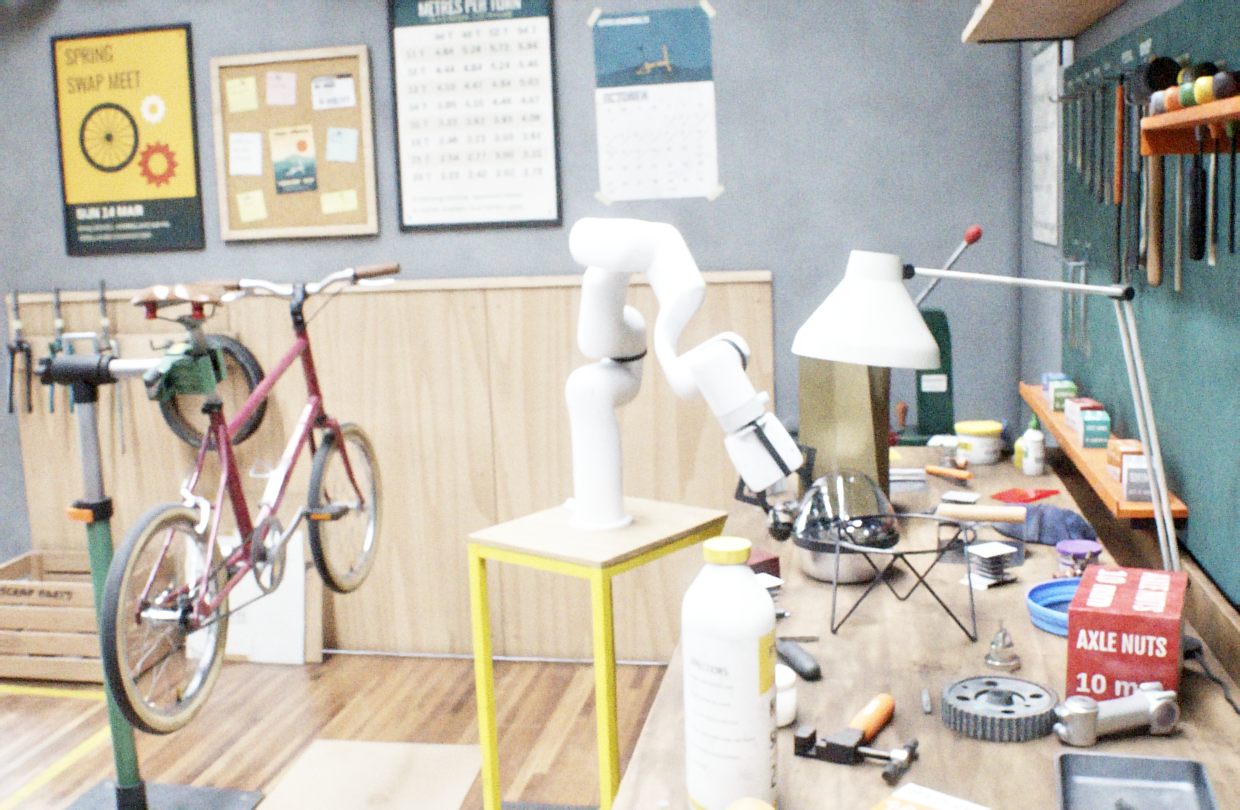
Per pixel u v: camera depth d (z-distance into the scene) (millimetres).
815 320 1394
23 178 4318
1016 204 3728
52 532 4502
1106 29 2371
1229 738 1340
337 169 4087
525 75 3933
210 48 4117
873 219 3812
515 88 3945
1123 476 1844
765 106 3820
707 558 1204
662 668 4108
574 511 2551
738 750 1179
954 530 2224
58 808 3223
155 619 2700
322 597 4335
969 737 1384
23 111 4279
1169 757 1239
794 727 1434
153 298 2707
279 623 4271
